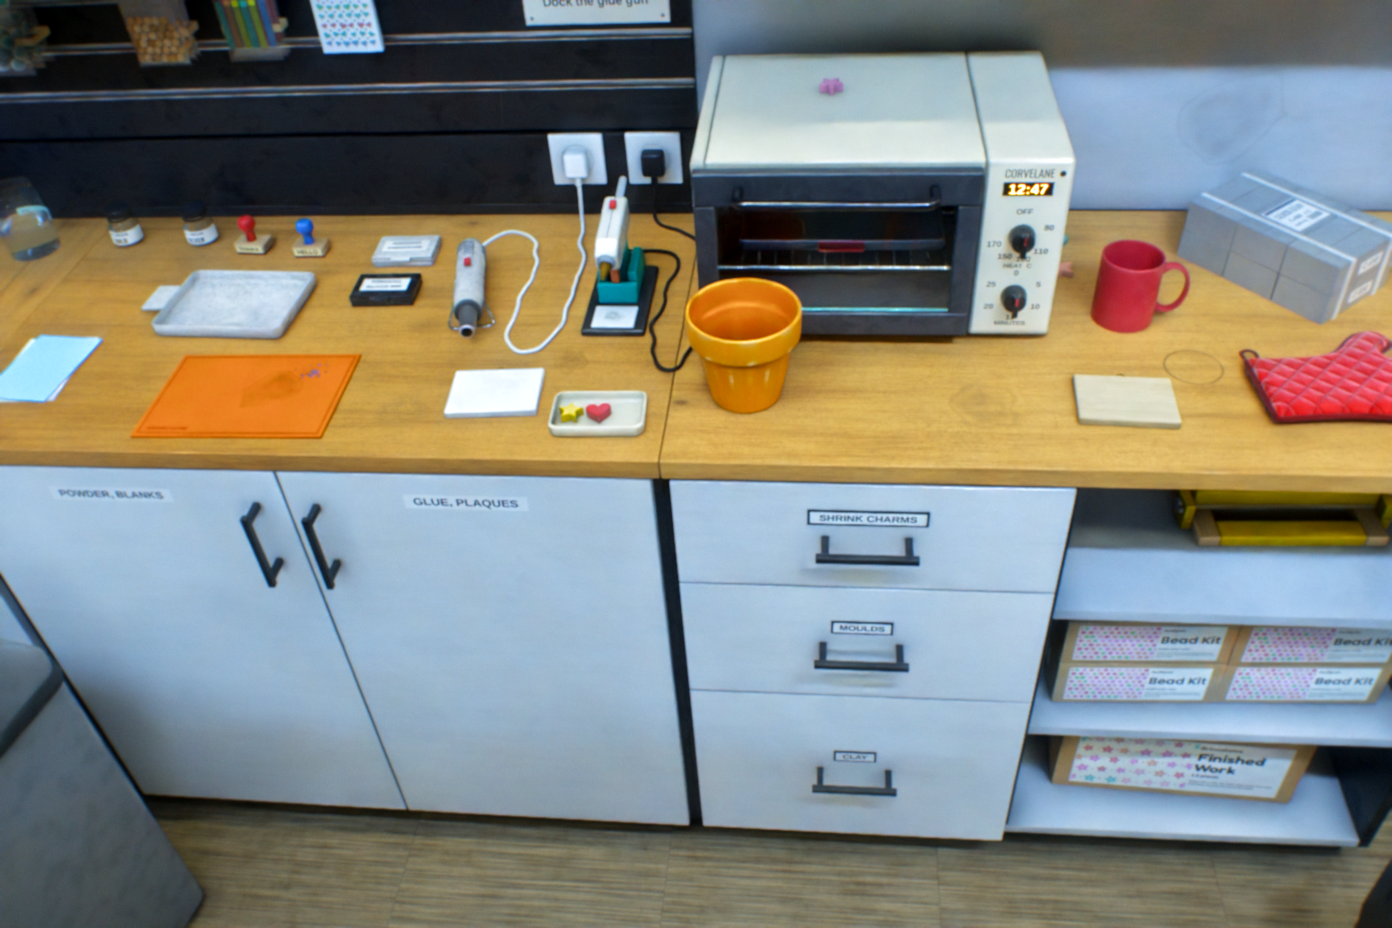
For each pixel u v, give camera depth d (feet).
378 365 5.284
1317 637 5.409
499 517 4.971
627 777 6.173
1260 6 5.209
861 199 4.643
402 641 5.593
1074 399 4.816
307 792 6.584
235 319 5.625
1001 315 5.012
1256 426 4.625
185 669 5.917
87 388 5.285
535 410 4.919
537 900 6.469
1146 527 5.520
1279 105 5.497
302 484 4.952
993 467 4.535
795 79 5.219
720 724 5.788
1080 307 5.307
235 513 5.112
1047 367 4.988
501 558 5.139
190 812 7.020
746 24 5.492
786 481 4.701
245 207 6.371
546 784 6.292
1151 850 6.474
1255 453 4.507
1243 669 5.595
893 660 5.343
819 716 5.670
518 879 6.571
